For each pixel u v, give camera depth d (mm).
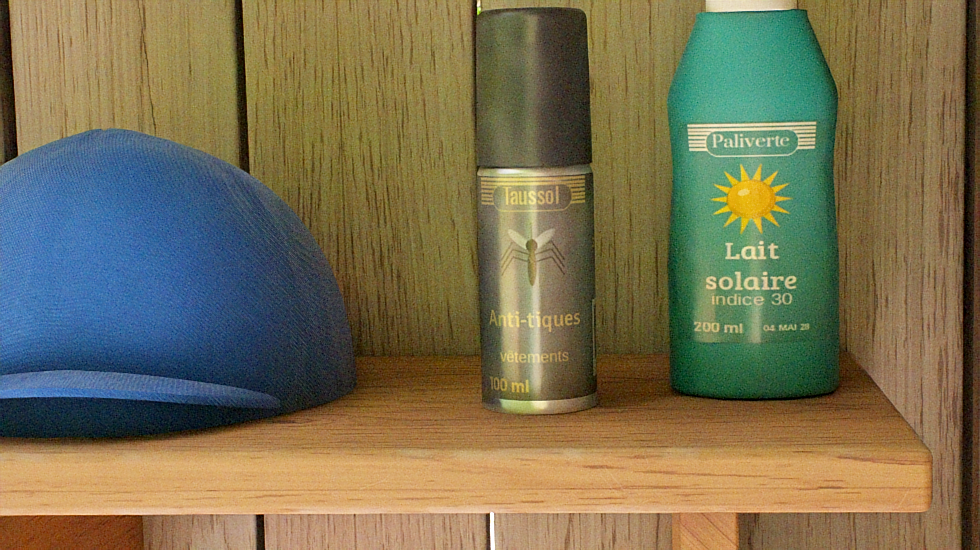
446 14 720
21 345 571
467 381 666
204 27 729
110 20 732
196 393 570
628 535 741
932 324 719
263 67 729
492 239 593
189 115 734
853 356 709
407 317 737
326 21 724
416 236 732
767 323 605
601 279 728
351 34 724
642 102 718
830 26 708
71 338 568
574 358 595
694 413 589
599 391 637
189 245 578
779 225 601
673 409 597
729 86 598
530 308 589
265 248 600
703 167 606
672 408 599
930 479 527
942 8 703
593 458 534
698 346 614
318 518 751
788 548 736
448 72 723
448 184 729
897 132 711
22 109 740
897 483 527
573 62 586
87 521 682
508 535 745
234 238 589
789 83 596
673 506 534
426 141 727
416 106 726
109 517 710
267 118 732
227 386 584
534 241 586
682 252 614
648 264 726
